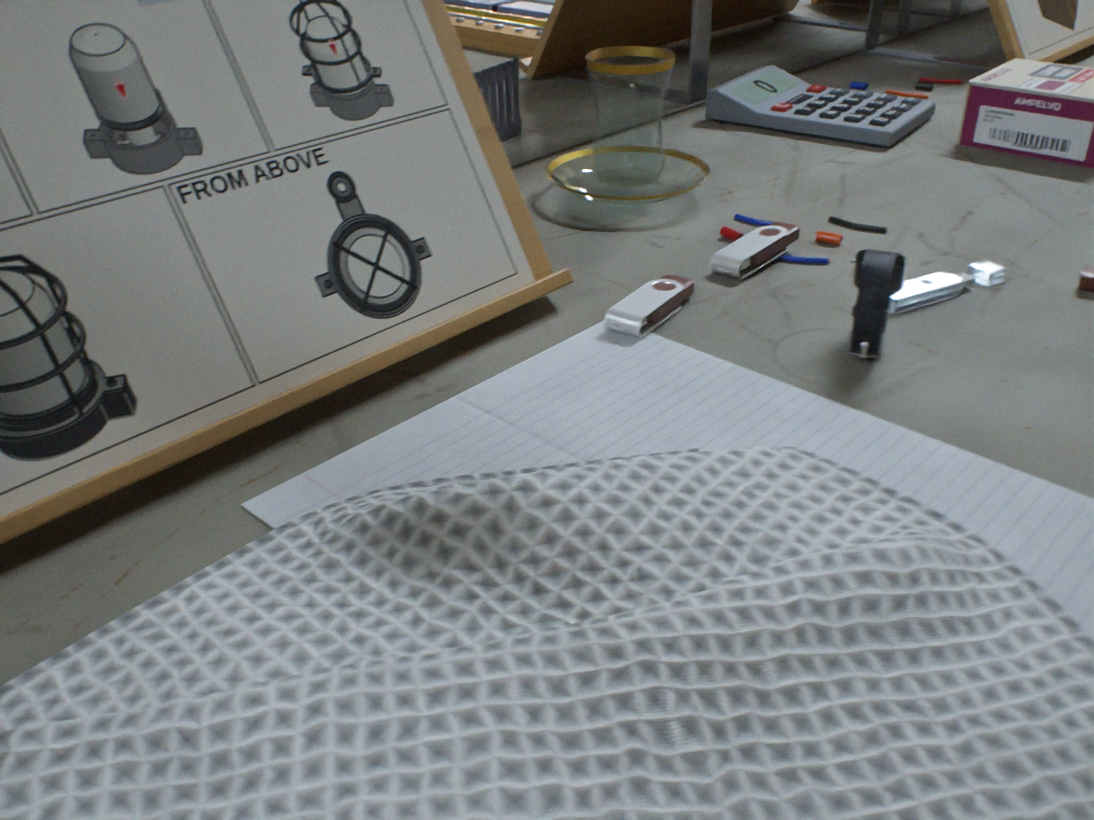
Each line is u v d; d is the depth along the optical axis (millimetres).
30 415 360
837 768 264
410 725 263
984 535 351
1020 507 364
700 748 264
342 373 426
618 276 551
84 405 371
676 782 257
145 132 400
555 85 926
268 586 331
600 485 342
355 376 429
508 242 506
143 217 394
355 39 467
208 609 322
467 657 281
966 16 1187
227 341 409
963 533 346
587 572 324
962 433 409
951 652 298
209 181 413
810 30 1123
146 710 272
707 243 589
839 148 743
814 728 274
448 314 477
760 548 337
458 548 325
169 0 413
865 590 302
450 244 484
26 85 374
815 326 494
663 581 324
